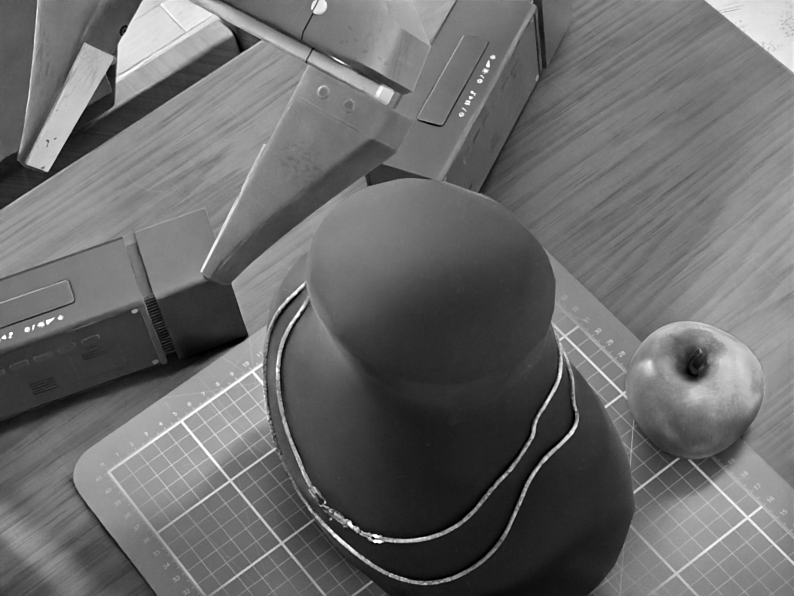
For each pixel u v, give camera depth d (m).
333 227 0.974
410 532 0.995
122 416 1.190
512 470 0.957
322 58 0.710
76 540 1.148
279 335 1.034
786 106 1.255
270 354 1.045
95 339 1.164
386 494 0.991
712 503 1.106
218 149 1.295
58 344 1.158
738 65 1.278
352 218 0.976
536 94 1.286
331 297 0.951
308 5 0.705
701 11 1.307
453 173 1.188
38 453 1.184
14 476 1.177
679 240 1.209
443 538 0.984
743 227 1.208
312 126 0.699
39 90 0.757
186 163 1.292
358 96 0.693
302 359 1.013
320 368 0.998
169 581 1.122
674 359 1.097
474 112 1.194
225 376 1.194
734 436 1.095
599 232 1.220
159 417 1.184
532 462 0.957
